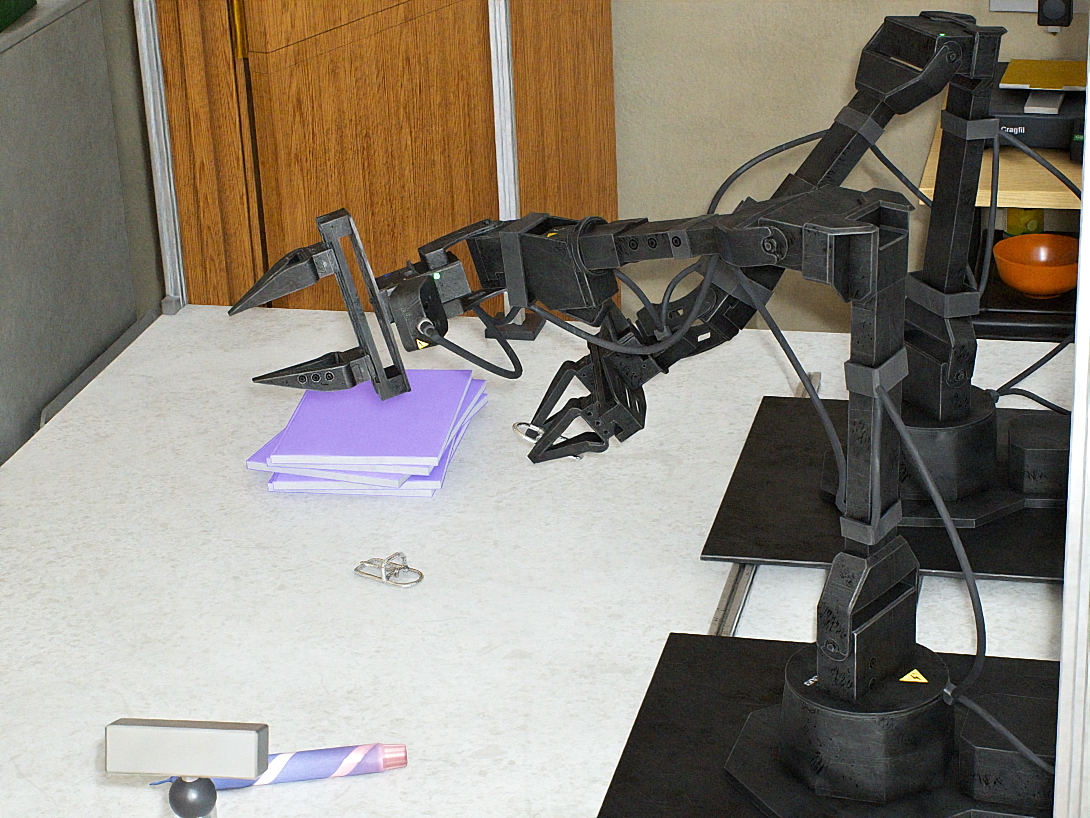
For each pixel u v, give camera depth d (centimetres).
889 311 168.9
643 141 424.3
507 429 254.4
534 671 206.0
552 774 190.6
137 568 227.8
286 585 223.1
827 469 233.0
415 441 241.1
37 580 226.4
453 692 203.3
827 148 214.3
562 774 190.5
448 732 197.3
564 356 273.0
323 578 224.1
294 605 219.3
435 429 243.7
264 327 285.8
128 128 446.2
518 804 186.7
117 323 436.7
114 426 259.9
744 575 216.4
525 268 186.9
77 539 234.2
